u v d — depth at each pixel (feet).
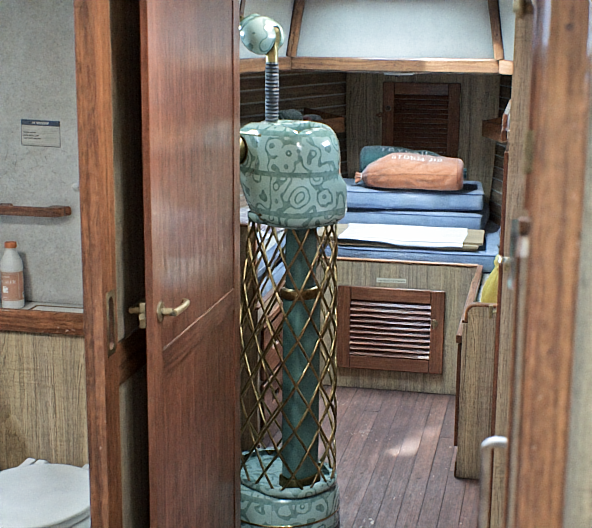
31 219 10.990
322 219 11.432
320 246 11.548
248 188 11.624
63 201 10.879
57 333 10.412
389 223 18.116
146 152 8.021
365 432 15.477
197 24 8.979
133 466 8.905
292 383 11.696
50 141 10.777
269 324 11.721
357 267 16.920
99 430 8.240
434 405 16.562
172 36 8.396
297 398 11.922
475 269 16.544
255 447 12.054
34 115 10.759
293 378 11.877
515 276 4.640
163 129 8.309
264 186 11.392
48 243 11.005
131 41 8.362
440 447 14.961
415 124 19.695
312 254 11.749
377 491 13.572
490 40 15.444
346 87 19.848
